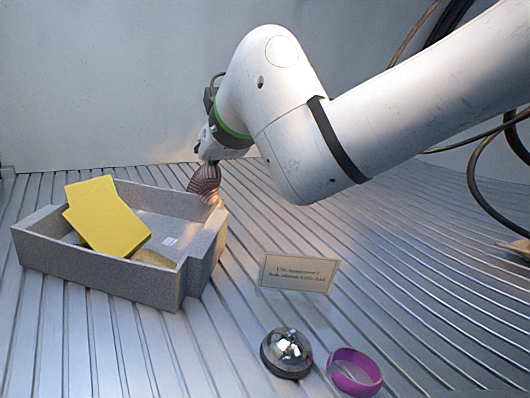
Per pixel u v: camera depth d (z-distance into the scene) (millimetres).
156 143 1286
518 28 290
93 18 1030
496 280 743
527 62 290
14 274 708
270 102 398
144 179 1185
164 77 1176
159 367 521
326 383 511
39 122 1129
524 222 972
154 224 869
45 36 1017
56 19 1001
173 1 1065
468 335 605
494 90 300
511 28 292
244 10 1133
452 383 522
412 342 579
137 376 507
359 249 829
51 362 523
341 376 485
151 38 1101
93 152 1234
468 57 300
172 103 1228
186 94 1222
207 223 720
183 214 890
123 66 1116
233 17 1137
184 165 1322
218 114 511
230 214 972
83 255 630
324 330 596
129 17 1052
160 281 591
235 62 420
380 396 490
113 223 666
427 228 941
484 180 1247
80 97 1128
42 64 1050
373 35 1310
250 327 598
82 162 1237
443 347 575
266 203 1042
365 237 890
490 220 980
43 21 998
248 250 815
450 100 308
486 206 439
